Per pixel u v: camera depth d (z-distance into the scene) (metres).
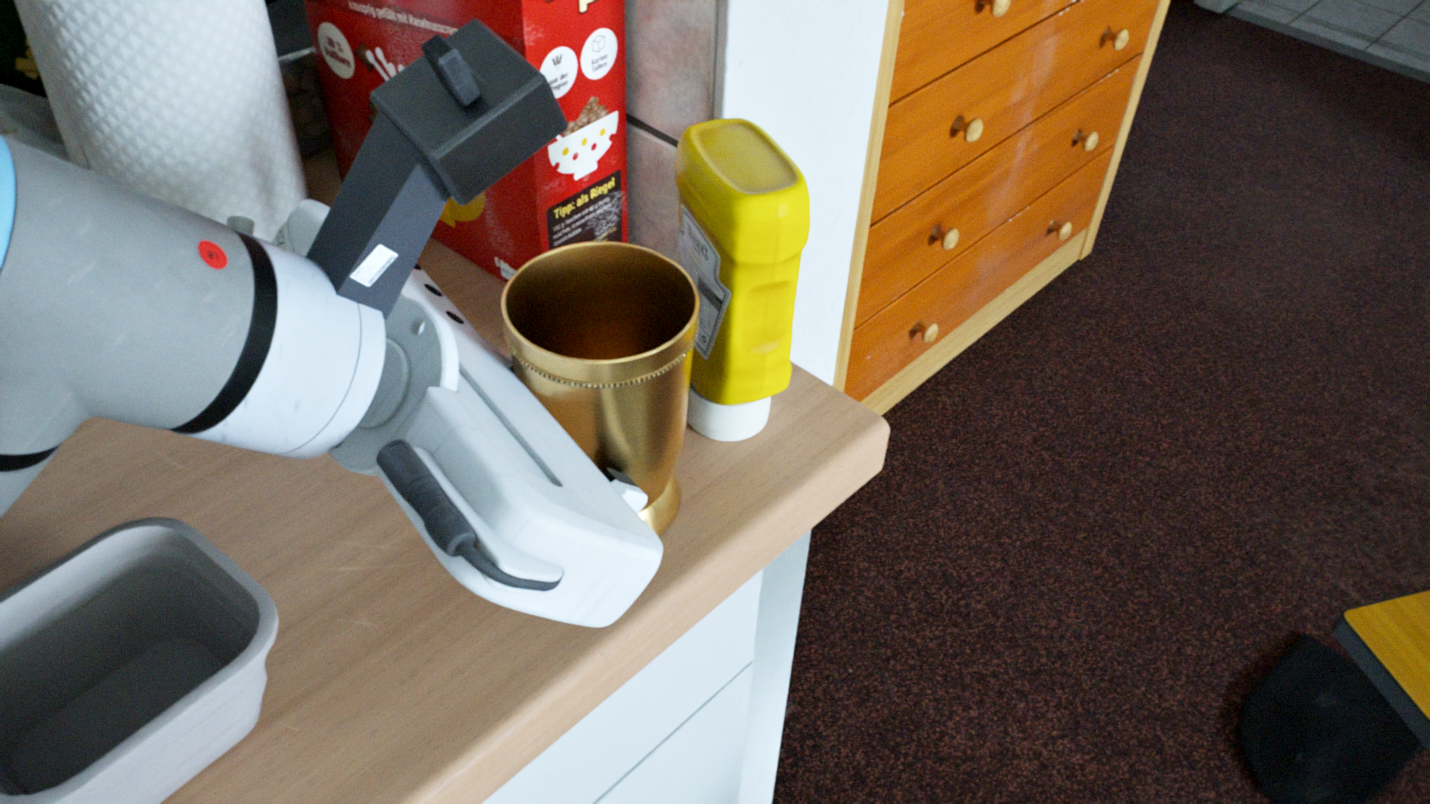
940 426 1.879
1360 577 1.680
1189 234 2.314
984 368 1.989
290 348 0.334
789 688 1.506
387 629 0.473
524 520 0.349
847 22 0.599
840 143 0.653
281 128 0.618
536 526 0.350
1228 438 1.884
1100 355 2.026
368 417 0.396
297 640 0.468
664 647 0.507
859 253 1.539
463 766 0.432
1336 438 1.894
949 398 1.929
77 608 0.429
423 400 0.376
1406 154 2.581
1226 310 2.135
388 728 0.440
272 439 0.350
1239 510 1.768
